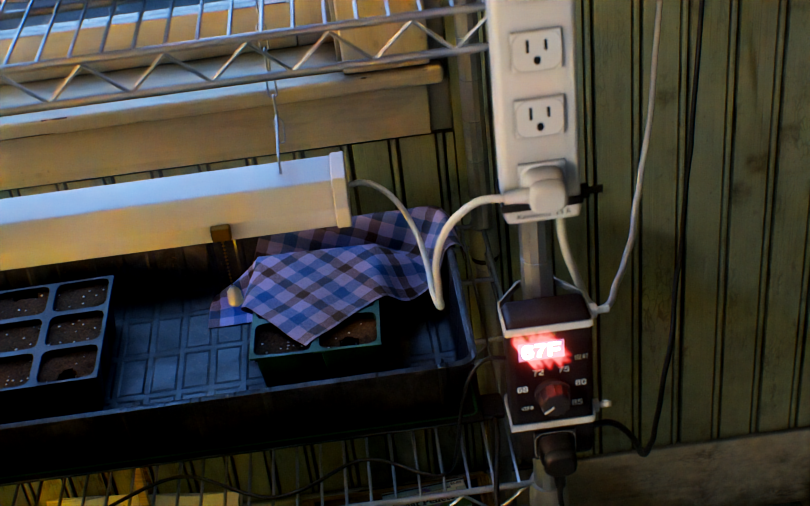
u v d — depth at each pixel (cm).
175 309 137.0
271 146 146.2
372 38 139.3
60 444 116.9
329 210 113.0
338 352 119.1
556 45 81.3
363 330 121.3
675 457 179.2
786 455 180.7
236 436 118.9
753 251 161.0
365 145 147.8
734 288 164.1
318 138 146.1
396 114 145.2
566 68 82.7
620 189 154.0
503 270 159.6
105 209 113.1
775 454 180.4
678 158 152.5
